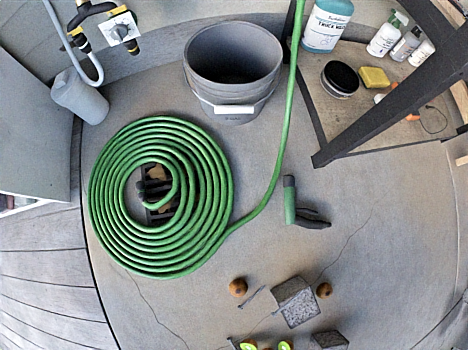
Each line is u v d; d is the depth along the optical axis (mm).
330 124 497
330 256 559
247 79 642
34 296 486
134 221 551
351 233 571
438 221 577
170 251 543
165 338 506
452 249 554
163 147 577
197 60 490
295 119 625
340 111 505
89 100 503
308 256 559
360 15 447
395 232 571
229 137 611
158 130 596
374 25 481
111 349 478
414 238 566
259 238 567
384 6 373
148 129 594
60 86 390
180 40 561
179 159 596
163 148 579
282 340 512
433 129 515
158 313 522
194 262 553
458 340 420
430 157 623
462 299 480
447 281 526
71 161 588
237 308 532
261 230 570
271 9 457
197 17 453
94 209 553
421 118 519
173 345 503
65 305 497
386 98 240
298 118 626
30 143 375
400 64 561
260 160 602
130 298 526
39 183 412
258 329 520
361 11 428
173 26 490
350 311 527
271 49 448
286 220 551
